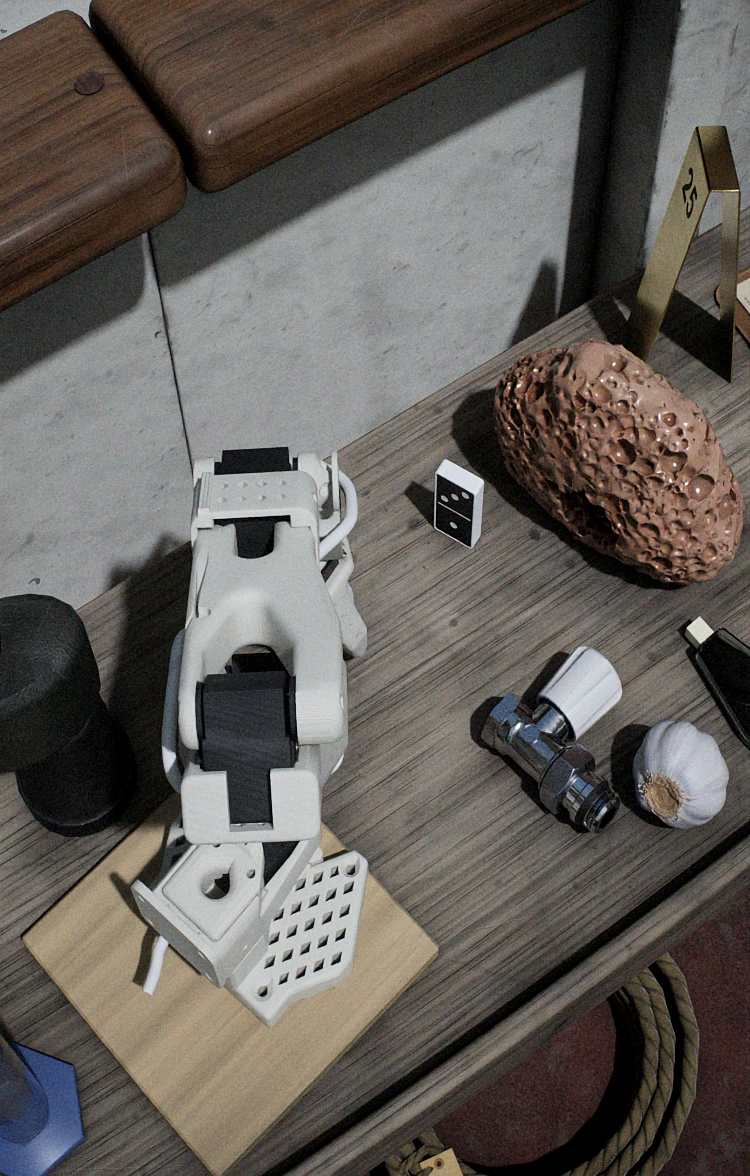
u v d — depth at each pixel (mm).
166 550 986
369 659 825
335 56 675
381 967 732
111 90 669
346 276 898
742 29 953
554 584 843
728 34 827
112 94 668
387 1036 727
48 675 672
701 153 789
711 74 845
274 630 588
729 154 788
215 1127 697
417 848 773
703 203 784
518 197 943
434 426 895
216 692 544
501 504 869
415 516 867
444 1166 1454
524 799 783
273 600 588
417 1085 698
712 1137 1520
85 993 729
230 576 600
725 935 1624
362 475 881
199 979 732
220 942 668
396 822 780
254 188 800
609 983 739
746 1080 1547
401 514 868
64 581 944
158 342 841
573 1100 1546
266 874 693
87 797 755
